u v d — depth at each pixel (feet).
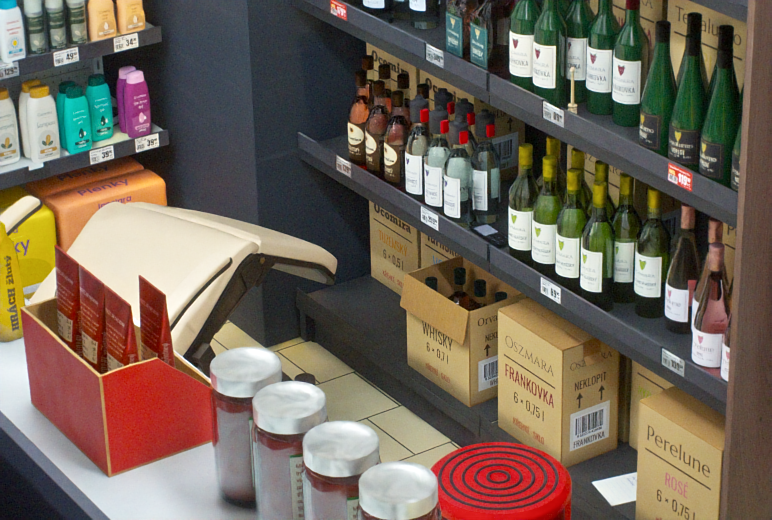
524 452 14.295
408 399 17.486
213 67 17.979
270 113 17.696
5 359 8.526
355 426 5.839
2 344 8.643
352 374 18.123
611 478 15.642
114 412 6.377
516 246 15.583
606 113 14.743
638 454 14.844
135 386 6.387
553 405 15.625
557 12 14.608
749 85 12.636
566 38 14.671
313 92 17.871
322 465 5.703
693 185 13.496
